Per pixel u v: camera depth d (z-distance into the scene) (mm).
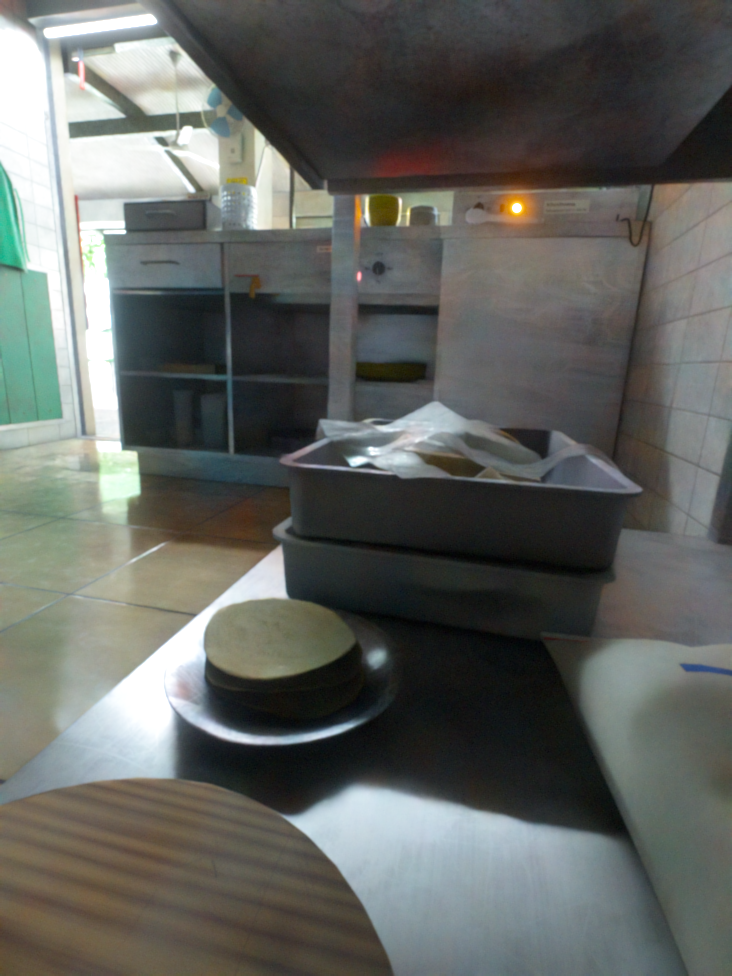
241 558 1201
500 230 1479
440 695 375
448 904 228
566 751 324
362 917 190
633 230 1402
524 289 1506
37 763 297
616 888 237
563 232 1443
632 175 626
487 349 1570
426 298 1734
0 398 2374
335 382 823
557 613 436
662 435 1170
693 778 211
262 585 548
